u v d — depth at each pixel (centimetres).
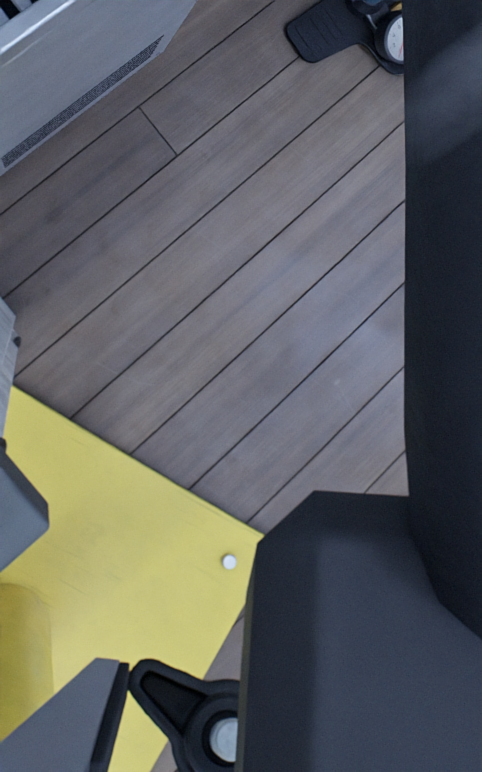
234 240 126.3
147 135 126.3
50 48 60.7
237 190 128.0
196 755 13.8
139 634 109.6
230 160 128.8
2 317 97.3
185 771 14.3
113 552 111.2
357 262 130.4
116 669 15.0
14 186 119.7
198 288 123.3
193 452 118.0
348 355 126.9
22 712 75.9
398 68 137.9
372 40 137.8
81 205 121.6
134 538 112.3
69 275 119.1
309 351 125.5
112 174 123.7
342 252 130.1
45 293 117.7
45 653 93.1
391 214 133.5
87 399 116.0
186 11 100.6
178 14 97.6
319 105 134.4
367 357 127.6
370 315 129.3
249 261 126.1
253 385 122.3
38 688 82.7
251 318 124.4
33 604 103.5
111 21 69.2
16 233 118.4
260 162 129.9
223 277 124.6
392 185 134.6
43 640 95.9
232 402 121.0
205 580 113.4
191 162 127.2
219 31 132.7
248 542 116.0
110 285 120.2
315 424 123.3
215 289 124.3
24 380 114.4
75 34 62.9
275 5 136.1
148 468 115.0
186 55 130.5
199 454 118.2
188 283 123.1
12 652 87.6
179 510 114.6
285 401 123.0
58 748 12.2
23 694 79.4
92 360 117.3
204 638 111.6
